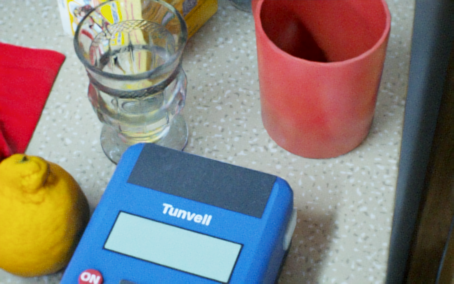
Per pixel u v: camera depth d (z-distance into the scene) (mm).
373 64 614
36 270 600
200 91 715
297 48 694
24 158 584
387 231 642
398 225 1387
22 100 708
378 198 657
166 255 568
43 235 587
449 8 1063
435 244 1287
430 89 1165
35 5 771
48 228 587
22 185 580
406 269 1420
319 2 666
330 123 643
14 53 739
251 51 736
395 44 736
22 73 725
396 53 731
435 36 1099
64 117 705
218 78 721
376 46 607
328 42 691
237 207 586
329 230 643
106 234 578
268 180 596
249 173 600
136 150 613
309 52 699
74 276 562
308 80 611
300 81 614
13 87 718
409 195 1329
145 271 563
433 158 1168
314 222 647
